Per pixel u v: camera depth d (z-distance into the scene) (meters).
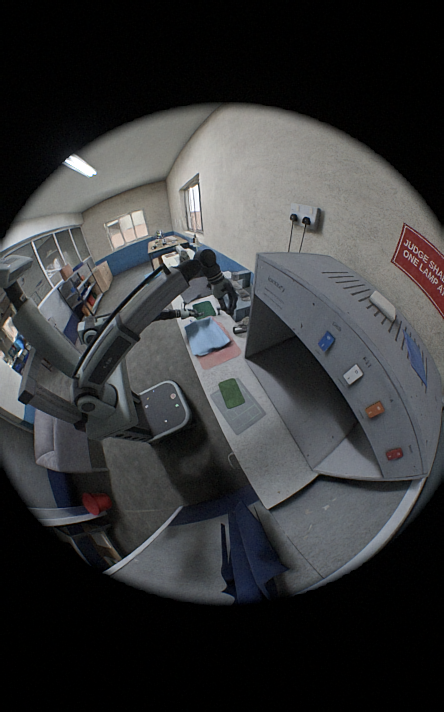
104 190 0.961
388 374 0.131
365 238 0.259
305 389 0.666
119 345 0.344
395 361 0.130
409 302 0.201
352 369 0.204
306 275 0.263
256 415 0.631
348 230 0.307
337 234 0.369
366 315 0.192
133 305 0.346
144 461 1.033
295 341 0.845
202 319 0.950
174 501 0.815
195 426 1.278
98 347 0.317
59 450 0.419
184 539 0.280
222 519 0.464
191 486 0.929
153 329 2.037
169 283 0.354
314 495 0.357
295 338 0.859
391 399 0.126
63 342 0.321
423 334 0.167
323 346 0.260
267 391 0.673
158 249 2.279
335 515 0.162
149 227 3.240
